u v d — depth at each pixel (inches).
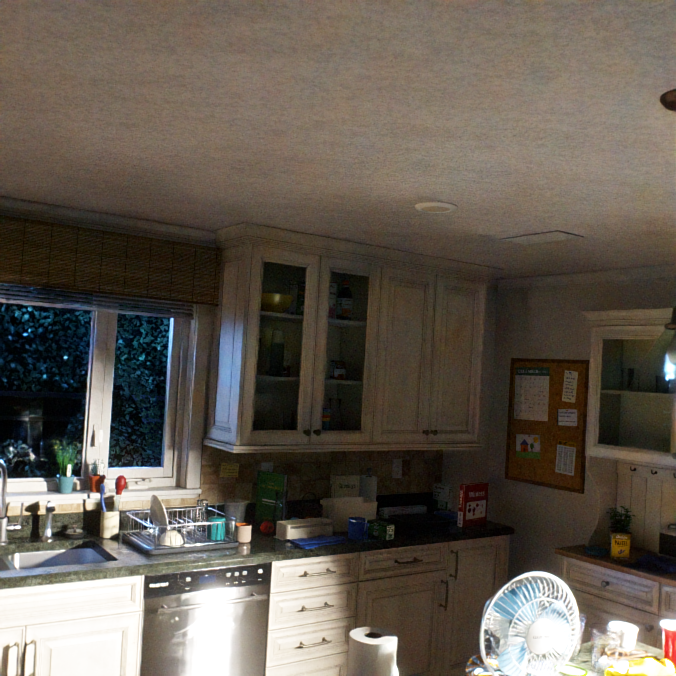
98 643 116.01
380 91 71.13
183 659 124.14
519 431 191.76
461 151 88.58
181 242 147.03
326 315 153.89
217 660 127.73
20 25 60.59
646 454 149.49
